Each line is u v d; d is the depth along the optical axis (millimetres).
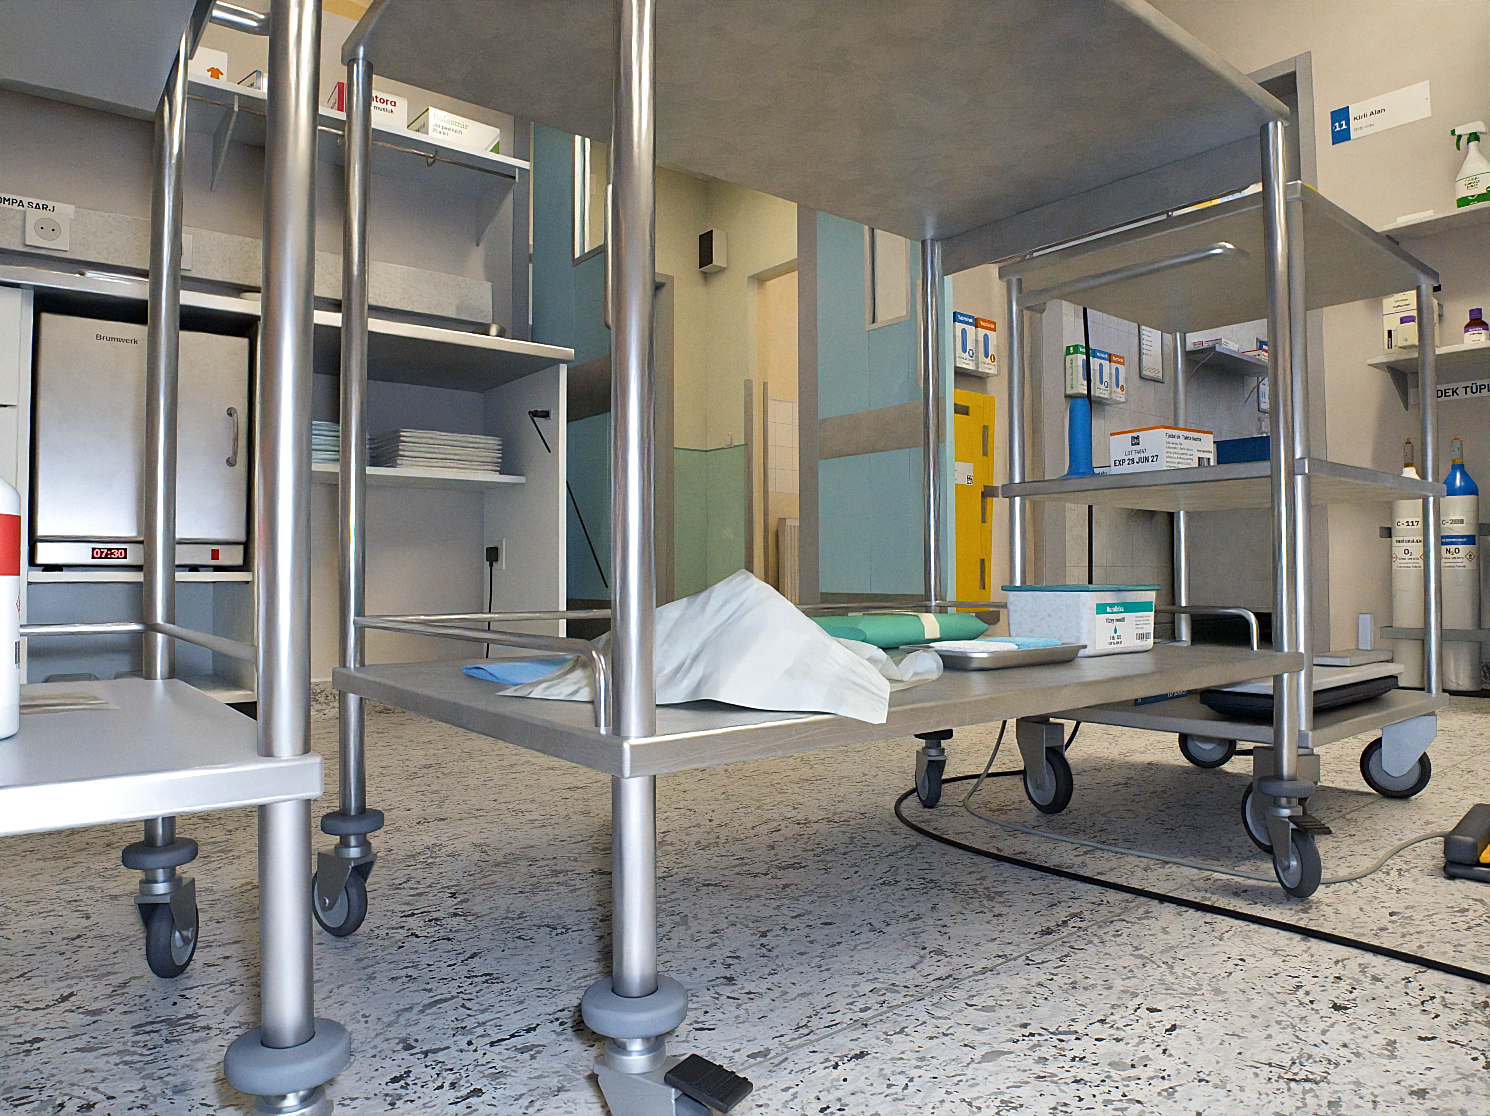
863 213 1384
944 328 3087
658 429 5799
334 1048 470
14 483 1662
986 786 1640
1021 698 742
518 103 1052
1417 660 2849
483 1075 684
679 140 1148
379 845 1283
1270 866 1163
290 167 475
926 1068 694
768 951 920
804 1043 733
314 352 2223
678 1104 517
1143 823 1381
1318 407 3200
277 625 469
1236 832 1322
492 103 1051
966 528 4006
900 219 1408
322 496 2470
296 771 468
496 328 2265
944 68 980
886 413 3280
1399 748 1488
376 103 2368
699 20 894
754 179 1264
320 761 476
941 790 1613
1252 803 1227
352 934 958
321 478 2345
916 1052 718
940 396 3098
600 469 2514
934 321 1486
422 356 2278
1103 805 1494
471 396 2726
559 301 2704
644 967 531
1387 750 1498
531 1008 795
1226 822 1377
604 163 5504
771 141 1151
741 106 1063
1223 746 1755
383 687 828
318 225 2471
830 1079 680
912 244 3195
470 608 2714
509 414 2582
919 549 3162
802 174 1248
